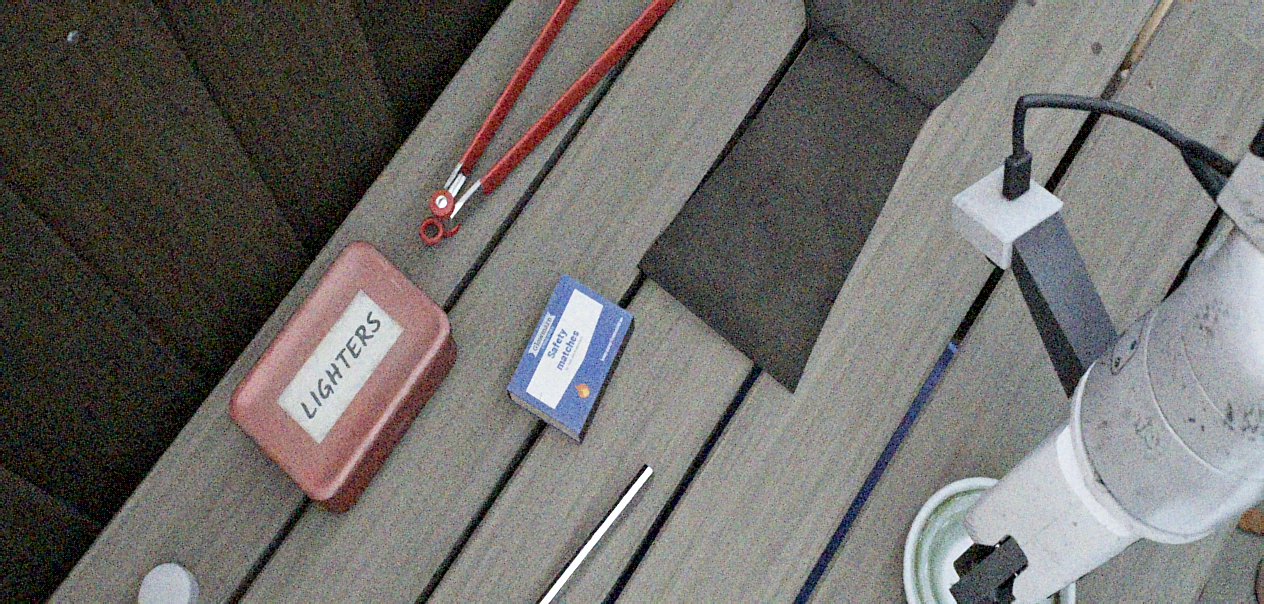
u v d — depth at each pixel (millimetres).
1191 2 1126
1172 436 503
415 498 781
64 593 771
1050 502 569
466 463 786
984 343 799
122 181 686
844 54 854
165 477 790
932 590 745
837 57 854
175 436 858
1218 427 481
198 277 792
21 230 632
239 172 758
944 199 829
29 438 739
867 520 768
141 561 775
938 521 754
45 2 578
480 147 834
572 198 838
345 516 779
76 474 797
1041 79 853
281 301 884
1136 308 803
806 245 815
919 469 777
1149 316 526
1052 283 578
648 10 851
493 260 826
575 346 786
